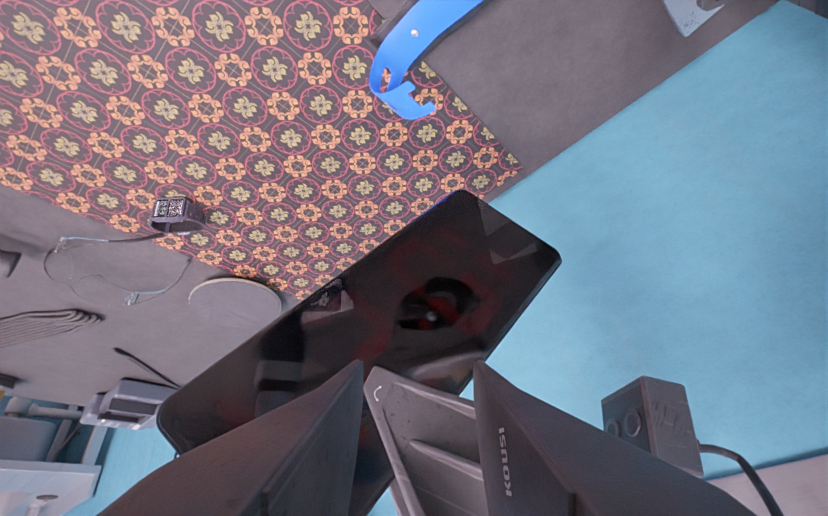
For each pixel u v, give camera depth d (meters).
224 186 0.522
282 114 0.455
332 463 0.086
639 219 0.450
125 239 0.539
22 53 0.376
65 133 0.441
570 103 0.494
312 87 0.435
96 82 0.404
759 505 0.295
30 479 1.355
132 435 1.366
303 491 0.068
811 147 0.366
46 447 1.579
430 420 0.171
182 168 0.493
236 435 0.070
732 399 0.332
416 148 0.513
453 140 0.511
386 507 0.527
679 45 0.454
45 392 0.897
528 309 0.501
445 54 0.429
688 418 0.187
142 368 0.856
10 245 0.557
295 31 0.391
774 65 0.418
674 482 0.056
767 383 0.322
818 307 0.319
